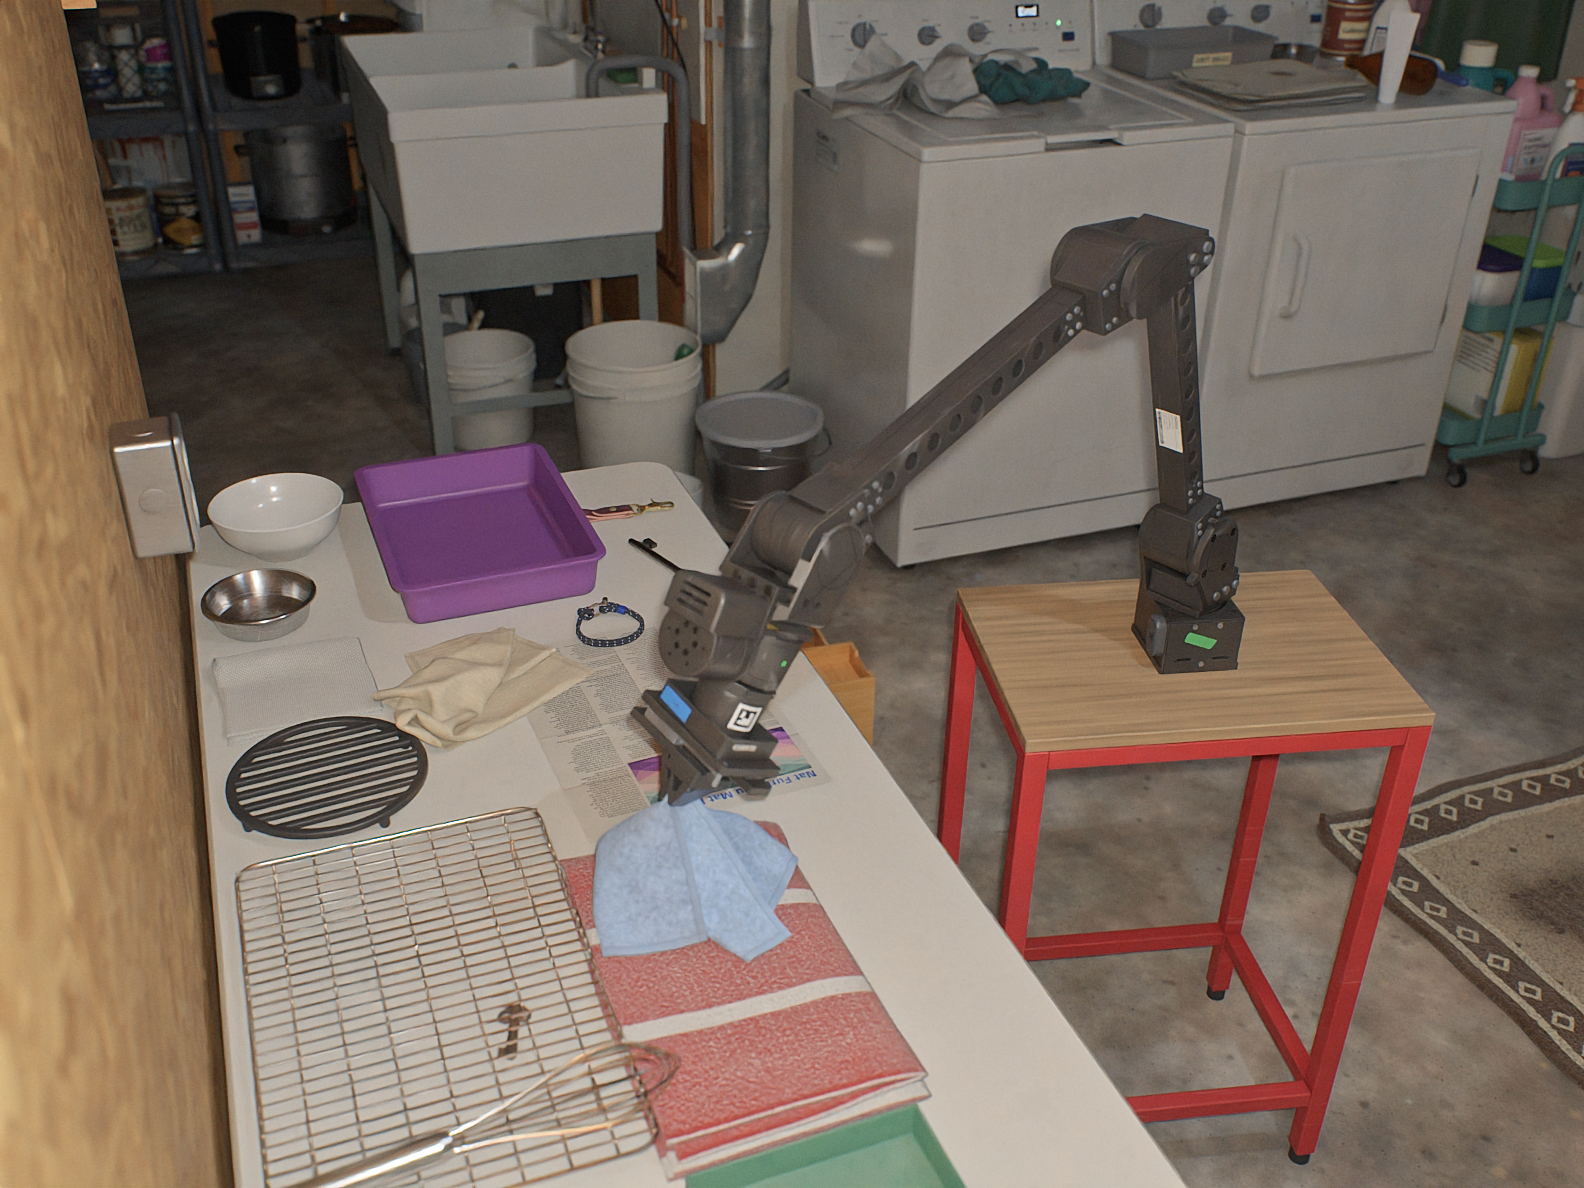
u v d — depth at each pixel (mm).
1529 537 3468
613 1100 1094
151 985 869
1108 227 1358
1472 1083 2075
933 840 1352
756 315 3677
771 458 3278
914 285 2927
